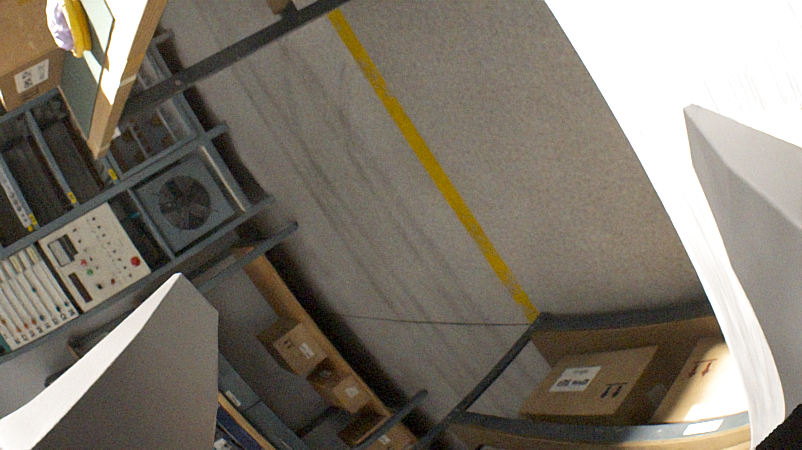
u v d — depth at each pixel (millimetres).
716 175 53
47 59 896
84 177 2833
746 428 544
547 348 1552
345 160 2119
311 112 2154
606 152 1274
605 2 175
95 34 698
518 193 1538
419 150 1776
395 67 1704
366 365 3003
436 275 2009
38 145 2455
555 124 1357
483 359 2042
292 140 2360
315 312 3147
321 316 3107
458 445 2718
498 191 1593
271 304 2989
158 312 69
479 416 1268
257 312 3015
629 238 1306
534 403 1336
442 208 1813
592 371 1312
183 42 2809
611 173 1283
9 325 1805
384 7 1637
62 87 1131
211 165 2765
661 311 1237
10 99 967
